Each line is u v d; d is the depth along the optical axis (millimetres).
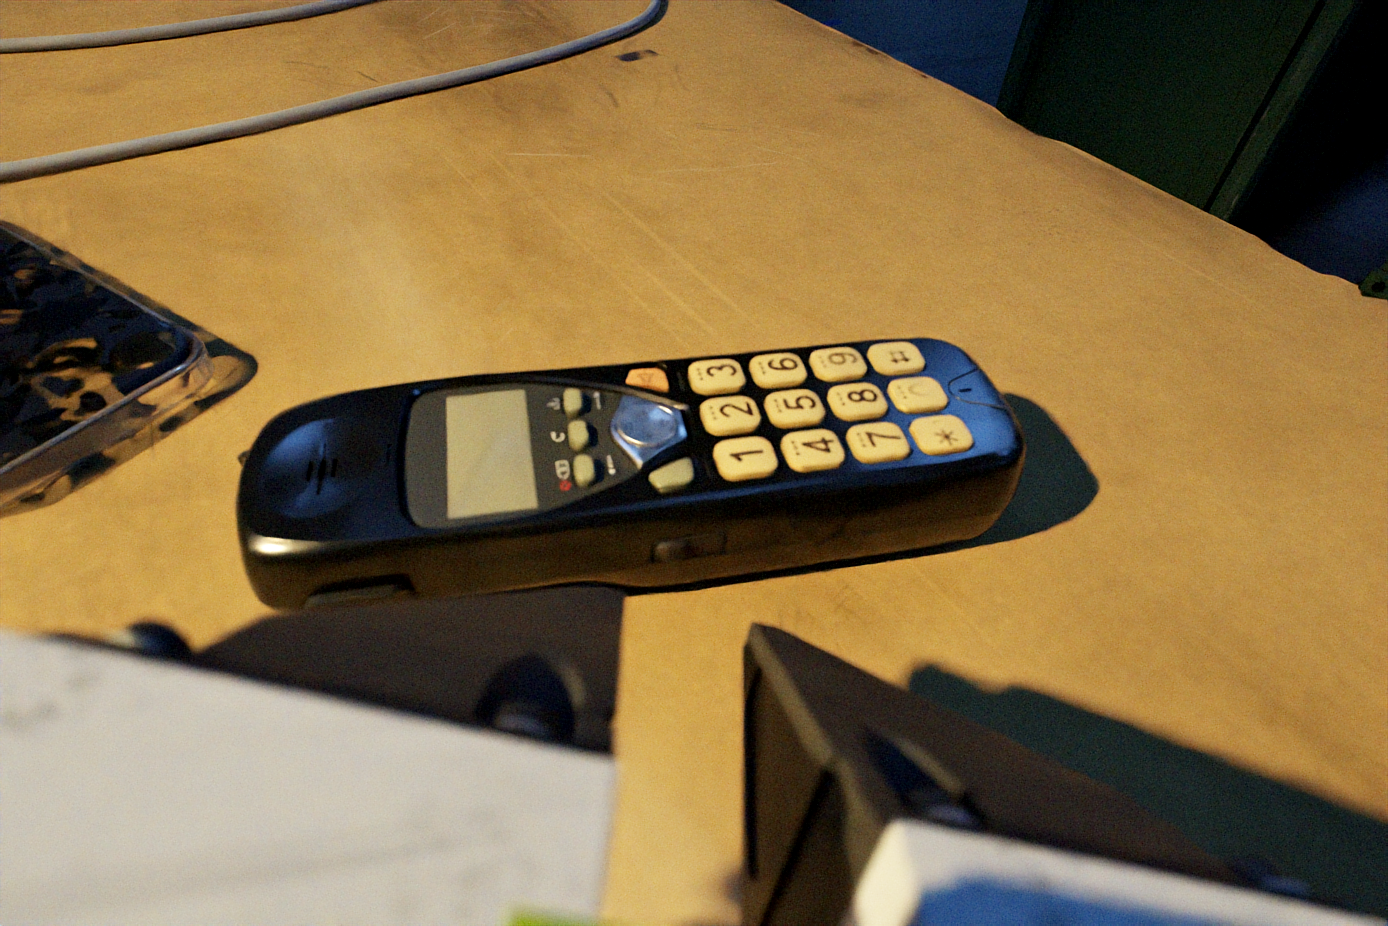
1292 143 1852
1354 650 191
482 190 320
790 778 81
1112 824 69
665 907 147
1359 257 2009
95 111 354
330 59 403
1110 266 301
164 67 389
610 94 387
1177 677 184
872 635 188
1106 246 311
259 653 61
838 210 320
